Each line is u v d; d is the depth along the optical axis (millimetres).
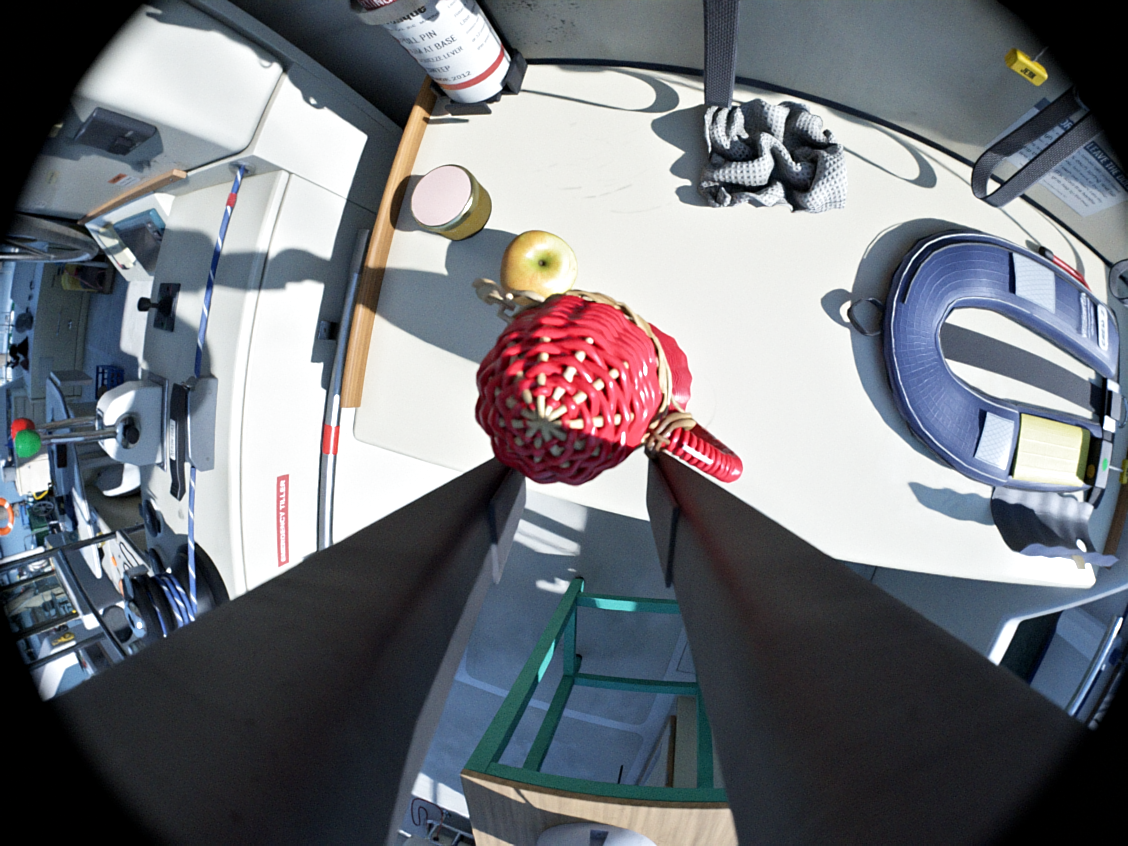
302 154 447
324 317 600
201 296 467
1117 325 257
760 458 403
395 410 474
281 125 390
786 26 259
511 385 83
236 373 458
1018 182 216
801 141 360
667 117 391
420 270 456
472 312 447
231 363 456
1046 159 163
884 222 356
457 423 460
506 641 1422
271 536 561
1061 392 310
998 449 308
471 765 552
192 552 448
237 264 446
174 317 483
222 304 456
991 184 313
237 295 448
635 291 414
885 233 357
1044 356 317
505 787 514
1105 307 245
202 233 464
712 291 400
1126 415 261
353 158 544
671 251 404
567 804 497
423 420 467
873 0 177
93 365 2088
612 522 1318
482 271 442
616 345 88
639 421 89
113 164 287
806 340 386
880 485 379
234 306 450
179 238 480
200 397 436
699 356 408
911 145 335
